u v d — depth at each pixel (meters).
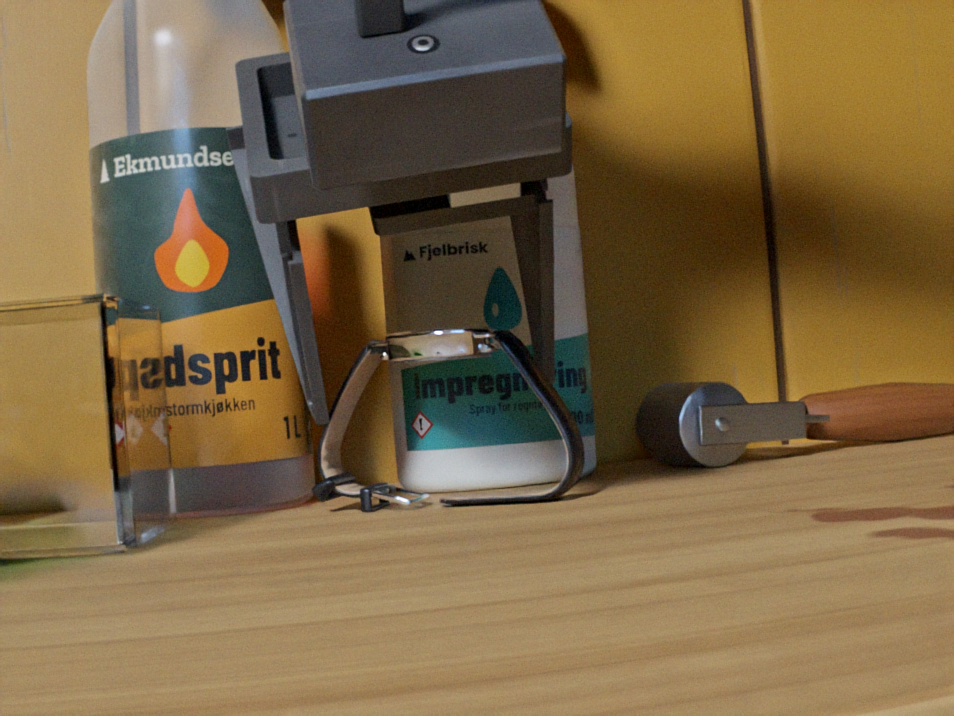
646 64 0.641
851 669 0.191
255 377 0.501
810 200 0.661
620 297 0.636
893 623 0.219
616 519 0.403
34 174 0.575
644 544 0.344
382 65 0.333
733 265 0.650
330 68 0.332
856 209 0.667
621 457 0.635
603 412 0.634
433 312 0.530
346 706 0.195
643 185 0.640
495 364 0.531
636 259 0.639
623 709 0.182
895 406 0.588
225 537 0.430
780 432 0.554
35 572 0.367
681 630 0.232
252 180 0.410
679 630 0.232
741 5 0.655
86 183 0.580
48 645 0.255
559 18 0.632
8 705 0.204
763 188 0.660
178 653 0.242
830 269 0.663
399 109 0.335
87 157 0.581
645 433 0.574
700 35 0.648
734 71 0.652
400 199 0.425
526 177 0.429
